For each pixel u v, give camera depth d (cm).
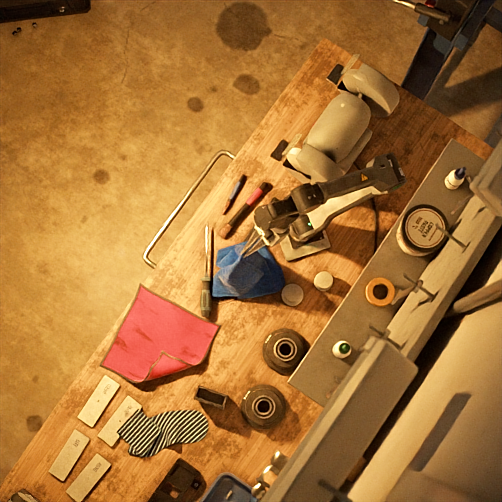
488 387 81.9
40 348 315.9
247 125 331.9
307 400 223.8
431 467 82.5
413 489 73.0
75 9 338.8
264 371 225.2
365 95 224.1
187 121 332.3
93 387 224.4
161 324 227.5
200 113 332.9
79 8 338.9
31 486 219.5
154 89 334.8
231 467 220.6
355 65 241.2
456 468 73.8
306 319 227.8
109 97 334.2
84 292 319.8
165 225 238.9
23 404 312.0
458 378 97.9
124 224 324.7
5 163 329.3
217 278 226.8
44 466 220.5
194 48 338.0
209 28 339.6
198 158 329.4
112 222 324.8
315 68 241.0
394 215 233.0
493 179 97.1
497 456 64.9
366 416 93.7
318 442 91.8
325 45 242.3
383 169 198.1
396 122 238.0
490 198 98.3
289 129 237.6
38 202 326.3
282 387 224.4
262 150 236.5
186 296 228.9
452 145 181.6
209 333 227.0
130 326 227.3
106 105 333.6
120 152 330.0
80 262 322.0
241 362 225.7
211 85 335.0
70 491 218.5
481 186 97.9
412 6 223.3
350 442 93.3
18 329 317.2
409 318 146.2
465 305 114.9
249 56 337.3
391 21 340.3
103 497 219.0
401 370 94.9
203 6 341.5
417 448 94.2
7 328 317.3
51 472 219.4
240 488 218.1
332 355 173.3
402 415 116.9
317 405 223.5
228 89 334.7
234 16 340.6
